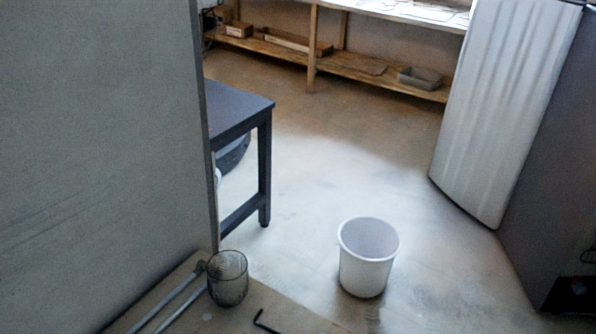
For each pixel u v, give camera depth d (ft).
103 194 2.356
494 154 6.952
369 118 10.893
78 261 2.354
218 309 2.842
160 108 2.510
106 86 2.149
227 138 5.392
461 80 7.318
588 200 5.069
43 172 2.002
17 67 1.747
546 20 5.718
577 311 6.063
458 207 8.040
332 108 11.249
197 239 3.279
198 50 2.625
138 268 2.805
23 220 1.990
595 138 5.008
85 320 2.541
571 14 5.439
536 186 6.219
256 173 8.532
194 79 2.676
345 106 11.405
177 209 2.951
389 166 9.063
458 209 7.989
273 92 11.853
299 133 10.012
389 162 9.196
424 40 11.657
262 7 13.888
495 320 5.970
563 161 5.609
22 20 1.705
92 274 2.474
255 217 7.422
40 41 1.794
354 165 9.007
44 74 1.855
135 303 2.894
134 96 2.320
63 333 2.422
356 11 10.092
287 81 12.567
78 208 2.242
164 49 2.394
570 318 6.069
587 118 5.172
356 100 11.761
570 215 5.395
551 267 5.732
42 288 2.202
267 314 2.833
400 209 7.872
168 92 2.523
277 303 2.909
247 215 6.497
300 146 9.518
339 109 11.225
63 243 2.229
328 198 7.998
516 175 6.772
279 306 2.890
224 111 5.673
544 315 6.088
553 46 5.733
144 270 2.864
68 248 2.267
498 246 7.226
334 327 2.784
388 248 6.309
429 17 9.589
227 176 8.385
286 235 7.094
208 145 3.011
